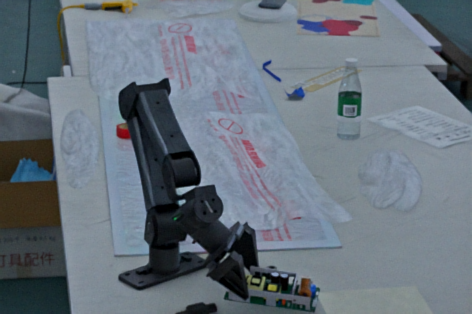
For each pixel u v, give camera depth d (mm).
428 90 4073
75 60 4319
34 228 4419
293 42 4547
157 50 4380
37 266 4467
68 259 2918
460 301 2751
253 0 5084
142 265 2895
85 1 5042
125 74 4037
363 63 4329
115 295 2759
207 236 2642
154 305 2720
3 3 7941
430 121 3801
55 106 3885
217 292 2779
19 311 4259
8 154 4736
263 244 2990
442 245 3011
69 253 2947
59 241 4449
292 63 4316
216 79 3982
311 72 4228
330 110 3882
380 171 3206
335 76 4185
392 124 3775
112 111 3828
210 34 4575
